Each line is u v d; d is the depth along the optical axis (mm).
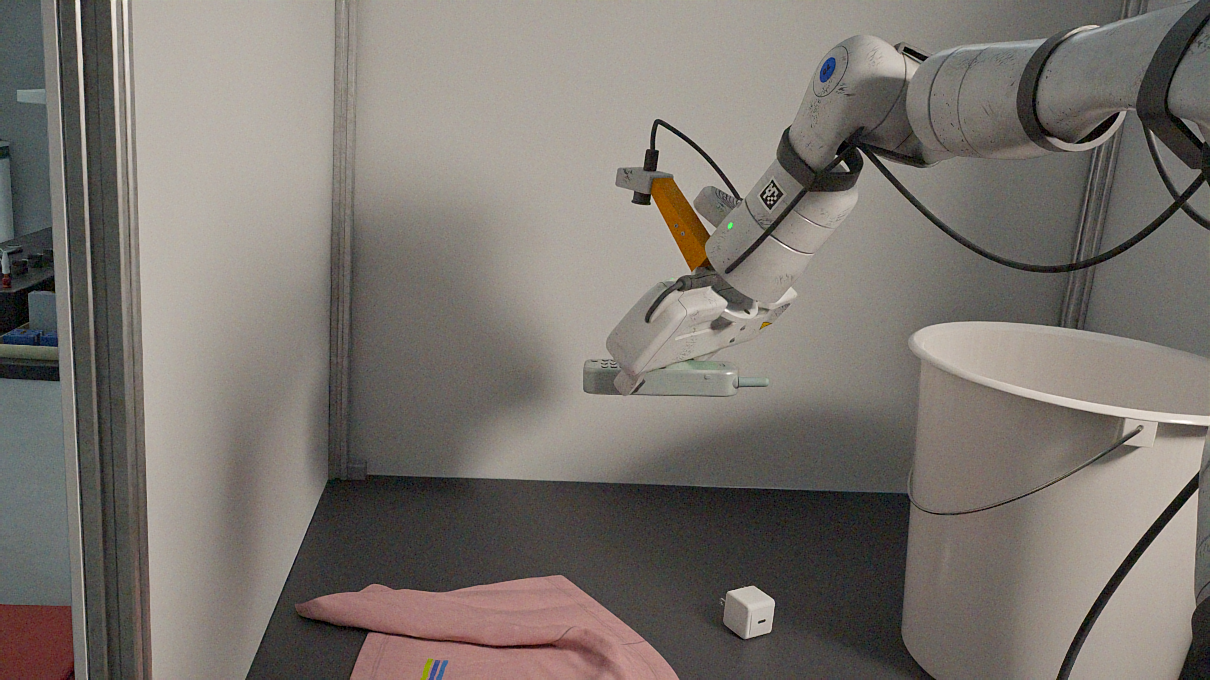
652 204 1112
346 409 1111
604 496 1148
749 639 870
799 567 1013
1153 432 683
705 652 844
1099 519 720
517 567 964
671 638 862
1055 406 712
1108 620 742
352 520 1034
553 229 1107
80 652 435
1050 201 1162
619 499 1143
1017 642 768
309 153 908
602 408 1165
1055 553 738
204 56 564
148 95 476
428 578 929
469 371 1137
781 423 1193
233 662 713
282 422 847
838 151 784
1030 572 750
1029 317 1195
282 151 789
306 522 998
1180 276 1024
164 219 509
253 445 741
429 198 1085
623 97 1081
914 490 853
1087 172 1158
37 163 5067
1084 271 1171
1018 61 574
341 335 1095
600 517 1091
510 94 1067
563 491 1152
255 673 764
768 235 757
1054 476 724
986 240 1165
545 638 811
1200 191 1002
